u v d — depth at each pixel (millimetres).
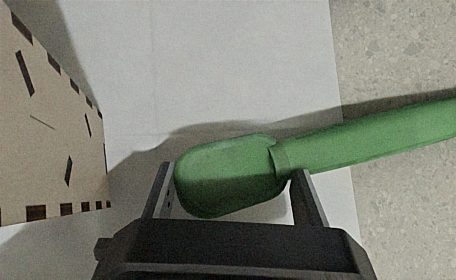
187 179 183
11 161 91
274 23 268
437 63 291
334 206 251
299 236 139
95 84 233
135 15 247
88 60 235
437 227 264
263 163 205
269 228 141
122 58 240
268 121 253
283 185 208
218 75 252
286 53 266
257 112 252
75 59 233
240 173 197
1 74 92
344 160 217
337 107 266
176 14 254
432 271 257
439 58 292
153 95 239
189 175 184
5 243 207
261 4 269
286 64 264
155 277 122
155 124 236
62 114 140
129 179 226
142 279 121
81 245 214
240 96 252
